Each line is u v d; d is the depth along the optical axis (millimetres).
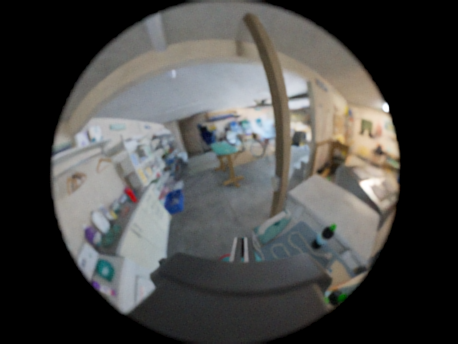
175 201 2091
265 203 1739
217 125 5833
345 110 1363
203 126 5318
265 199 1827
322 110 1118
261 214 1548
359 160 1647
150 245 846
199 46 408
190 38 312
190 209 1999
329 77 662
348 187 615
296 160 2895
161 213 1495
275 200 872
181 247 1219
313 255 266
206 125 5350
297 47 338
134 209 847
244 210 1719
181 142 5640
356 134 1661
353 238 184
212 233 1415
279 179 708
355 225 231
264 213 1549
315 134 1272
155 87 966
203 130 5390
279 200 822
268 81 438
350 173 586
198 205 2075
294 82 1470
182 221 1721
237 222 1523
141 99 1081
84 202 352
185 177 3503
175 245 1251
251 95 2957
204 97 2380
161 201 1880
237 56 539
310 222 541
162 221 1414
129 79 351
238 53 522
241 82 1694
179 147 5333
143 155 1841
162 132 3326
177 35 229
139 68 339
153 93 1113
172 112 2885
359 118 1210
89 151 520
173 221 1740
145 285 282
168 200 2217
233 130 6049
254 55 553
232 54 520
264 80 1583
